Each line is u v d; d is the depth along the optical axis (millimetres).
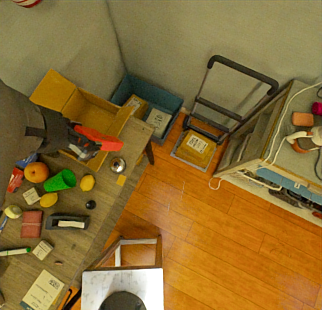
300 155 800
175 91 1519
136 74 1557
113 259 1511
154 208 1598
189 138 1460
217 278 1495
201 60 1082
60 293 679
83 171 771
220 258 1526
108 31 1139
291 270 1516
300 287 1492
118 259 1384
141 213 1588
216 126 1342
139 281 813
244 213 1602
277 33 759
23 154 220
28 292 676
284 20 707
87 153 319
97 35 1067
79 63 1037
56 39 838
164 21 957
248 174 1504
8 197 744
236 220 1589
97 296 799
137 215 1584
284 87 982
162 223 1575
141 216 1583
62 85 694
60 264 690
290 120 832
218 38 902
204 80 958
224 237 1560
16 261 698
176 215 1590
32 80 820
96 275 815
